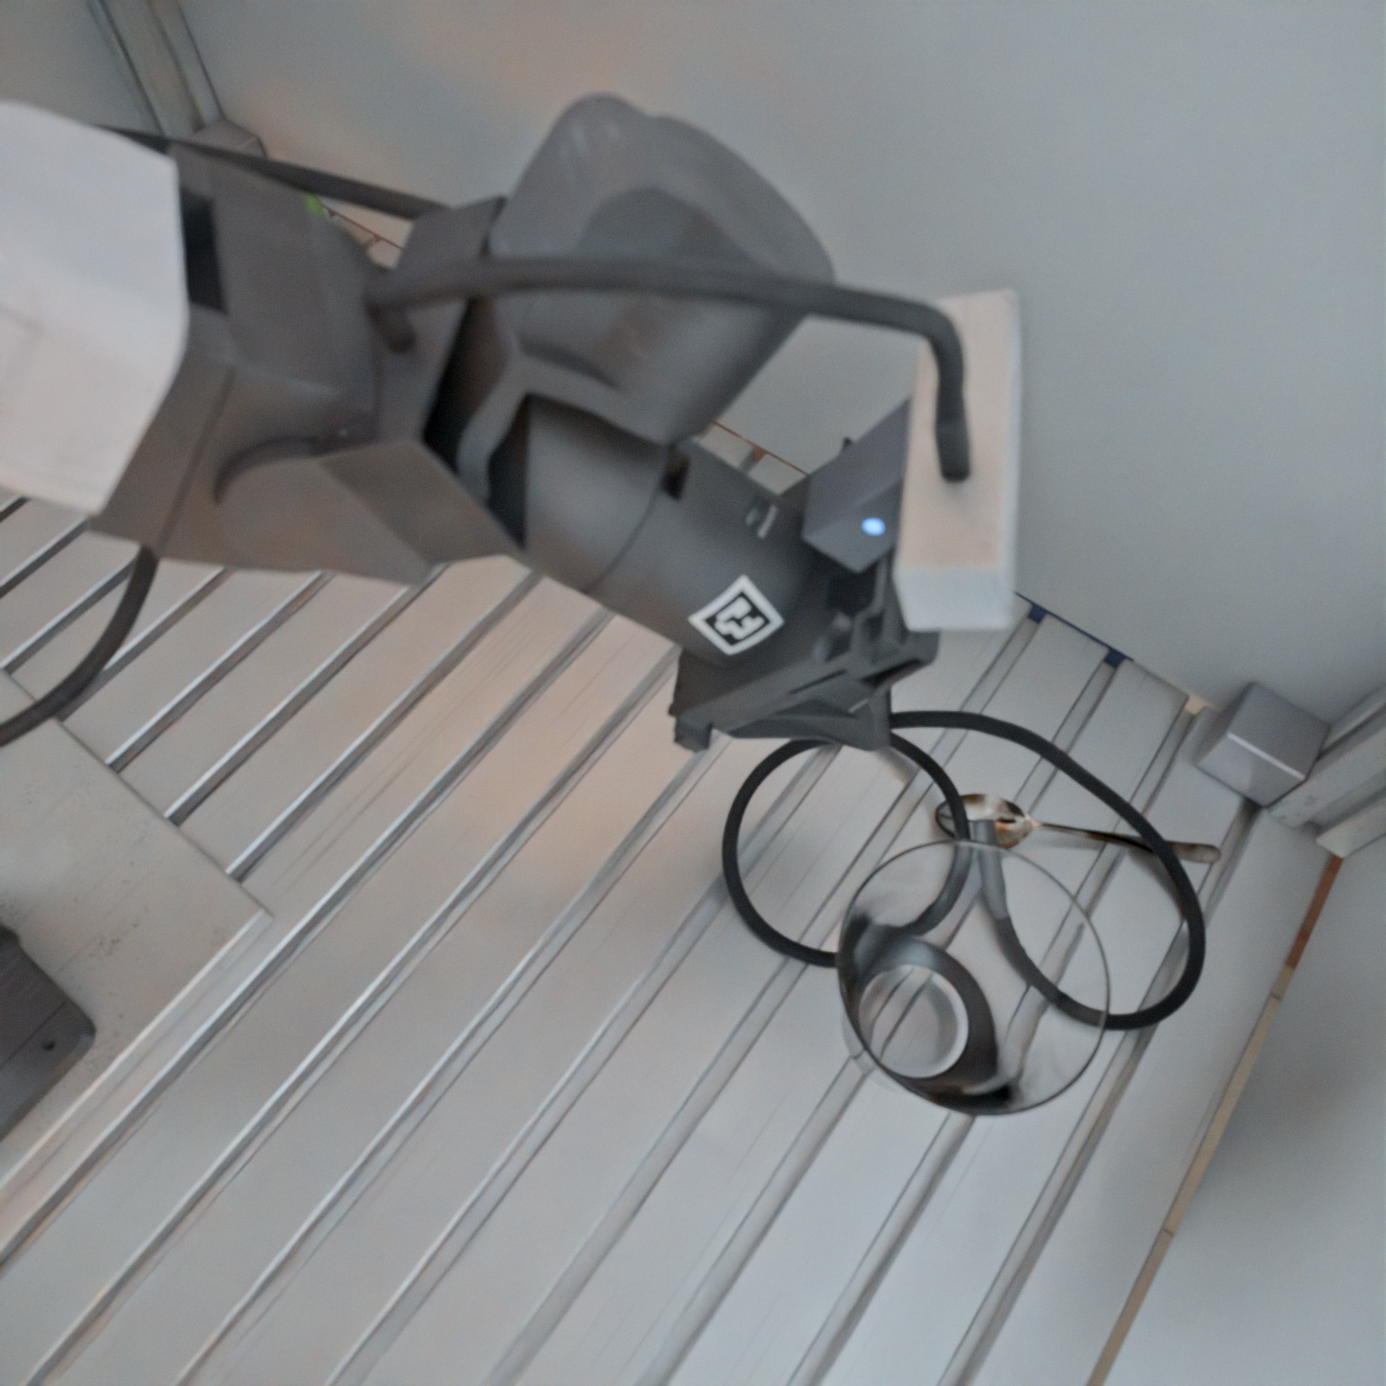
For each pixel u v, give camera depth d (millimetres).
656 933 439
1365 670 419
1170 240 340
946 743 497
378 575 240
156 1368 358
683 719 327
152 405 186
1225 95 296
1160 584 459
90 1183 387
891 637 273
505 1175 402
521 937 437
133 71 629
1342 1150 310
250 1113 401
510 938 437
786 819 466
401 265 235
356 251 235
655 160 203
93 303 170
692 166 216
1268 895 448
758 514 286
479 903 444
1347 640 414
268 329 193
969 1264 377
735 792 471
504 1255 378
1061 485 453
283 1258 379
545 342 222
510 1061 412
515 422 247
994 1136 399
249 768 475
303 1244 389
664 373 228
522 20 448
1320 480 370
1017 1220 384
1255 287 333
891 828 476
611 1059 413
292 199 222
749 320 220
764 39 380
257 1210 384
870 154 389
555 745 482
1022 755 481
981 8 322
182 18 613
